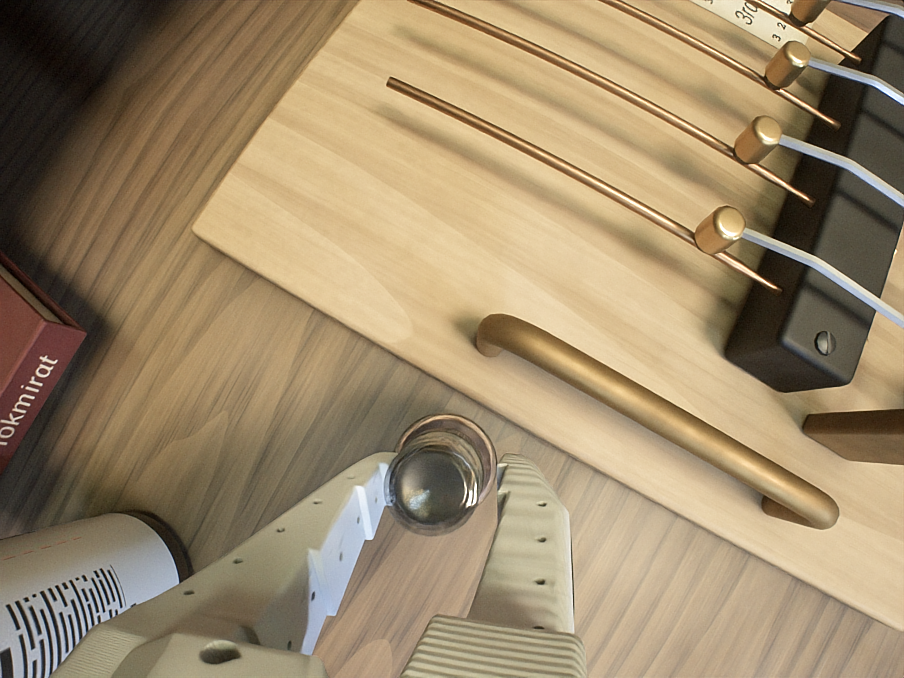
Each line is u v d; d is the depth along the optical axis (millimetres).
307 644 82
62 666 54
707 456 128
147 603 69
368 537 108
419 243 178
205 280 198
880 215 140
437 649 52
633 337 172
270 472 186
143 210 203
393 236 179
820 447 165
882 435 127
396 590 178
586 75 159
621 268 176
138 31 220
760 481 126
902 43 151
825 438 156
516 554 83
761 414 168
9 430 136
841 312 136
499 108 187
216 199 182
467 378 171
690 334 172
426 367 172
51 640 105
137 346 194
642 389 130
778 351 140
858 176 129
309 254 178
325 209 181
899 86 148
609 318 173
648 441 167
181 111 211
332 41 193
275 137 186
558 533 87
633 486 166
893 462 140
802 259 125
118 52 218
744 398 168
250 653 51
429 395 190
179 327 195
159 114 211
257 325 195
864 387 168
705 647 173
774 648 172
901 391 168
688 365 171
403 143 185
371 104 188
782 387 162
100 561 134
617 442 167
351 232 179
